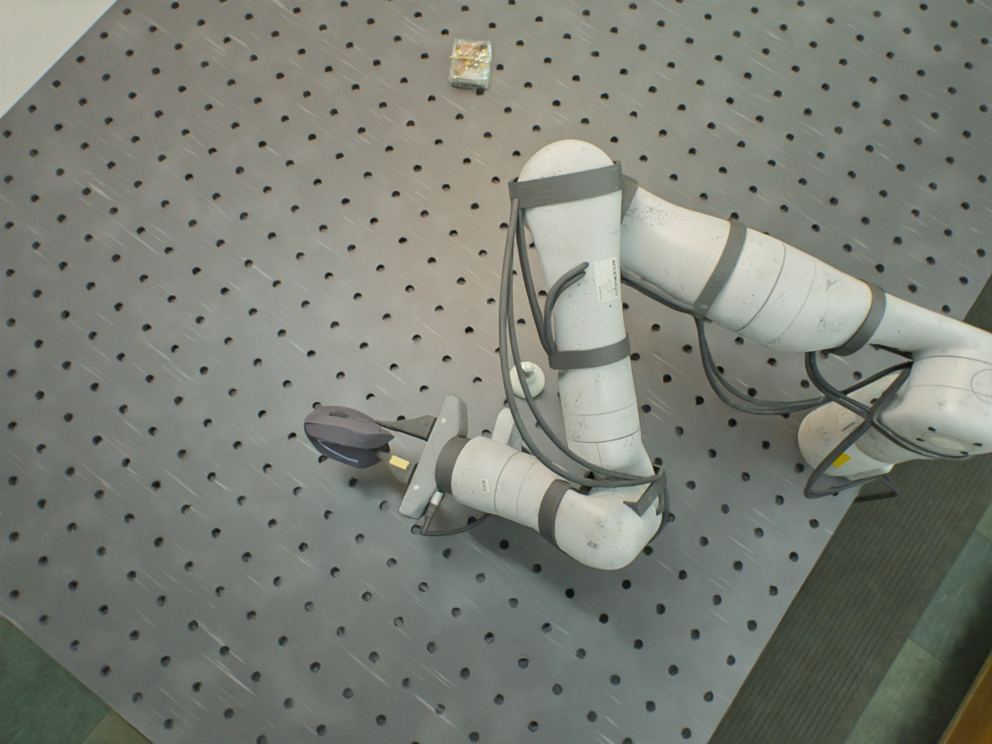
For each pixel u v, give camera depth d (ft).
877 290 2.297
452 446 2.709
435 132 3.689
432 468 2.764
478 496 2.607
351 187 3.620
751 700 5.749
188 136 3.682
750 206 3.599
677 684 3.100
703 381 3.399
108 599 3.176
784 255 2.261
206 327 3.455
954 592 5.946
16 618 3.158
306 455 3.318
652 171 3.642
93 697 5.758
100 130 3.688
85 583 3.191
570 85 3.751
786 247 2.284
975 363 2.308
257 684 3.098
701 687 3.097
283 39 3.810
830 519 3.256
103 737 5.693
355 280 3.509
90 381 3.395
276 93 3.738
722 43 3.808
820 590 5.934
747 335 2.353
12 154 3.657
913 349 2.468
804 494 2.955
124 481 3.291
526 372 3.151
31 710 5.737
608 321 2.225
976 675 5.791
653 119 3.707
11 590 3.184
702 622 3.157
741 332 2.350
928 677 5.800
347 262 3.530
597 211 2.130
